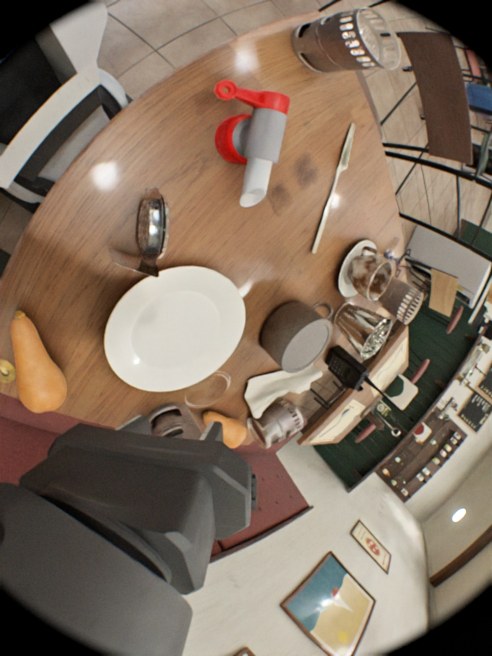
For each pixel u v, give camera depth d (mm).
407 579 1129
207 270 295
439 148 516
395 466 3938
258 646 355
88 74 98
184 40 487
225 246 308
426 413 2165
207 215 272
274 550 973
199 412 477
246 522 98
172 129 194
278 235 340
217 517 98
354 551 1305
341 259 442
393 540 1809
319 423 999
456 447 3330
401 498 3542
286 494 1440
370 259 412
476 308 2266
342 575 971
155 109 173
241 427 506
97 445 104
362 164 336
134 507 68
